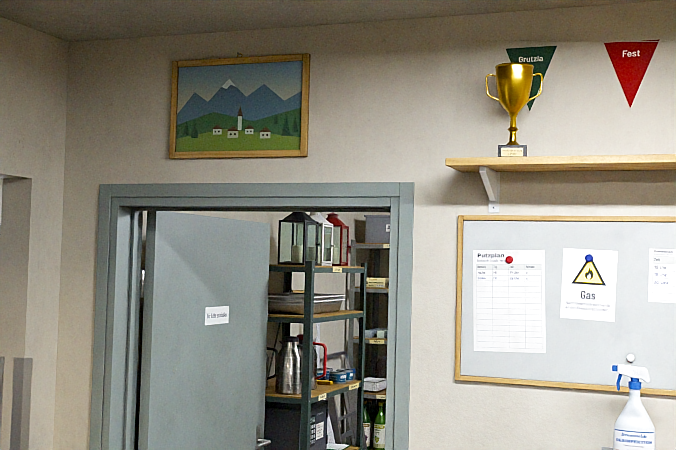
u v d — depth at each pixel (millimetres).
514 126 2694
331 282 5820
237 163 3119
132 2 2834
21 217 3205
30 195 3197
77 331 3306
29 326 3194
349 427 5929
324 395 4436
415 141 2907
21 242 3200
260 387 4224
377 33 2968
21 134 3147
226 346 3915
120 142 3282
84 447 3272
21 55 3145
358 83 2983
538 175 2770
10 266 3211
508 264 2781
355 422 5915
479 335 2801
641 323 2644
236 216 4612
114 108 3298
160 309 3430
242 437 4062
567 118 2749
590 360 2687
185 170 3187
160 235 3425
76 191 3336
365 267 4960
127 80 3285
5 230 3226
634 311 2652
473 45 2858
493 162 2616
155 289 3397
